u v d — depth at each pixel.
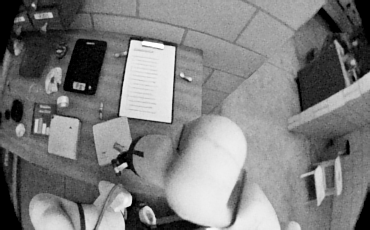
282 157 1.826
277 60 2.169
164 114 0.719
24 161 1.040
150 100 0.715
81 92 0.624
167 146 0.241
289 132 1.942
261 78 1.986
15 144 0.476
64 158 0.562
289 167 1.830
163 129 0.708
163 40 0.810
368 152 1.423
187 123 0.226
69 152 0.491
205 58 0.914
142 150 0.286
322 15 3.553
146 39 0.775
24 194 0.961
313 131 1.915
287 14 0.564
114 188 0.324
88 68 0.653
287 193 1.744
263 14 0.599
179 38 0.793
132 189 0.621
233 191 0.225
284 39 0.693
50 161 0.536
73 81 0.622
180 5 0.618
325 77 1.608
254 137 1.768
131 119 0.681
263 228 0.200
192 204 0.154
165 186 0.173
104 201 0.301
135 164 0.304
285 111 1.995
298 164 1.886
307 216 1.771
